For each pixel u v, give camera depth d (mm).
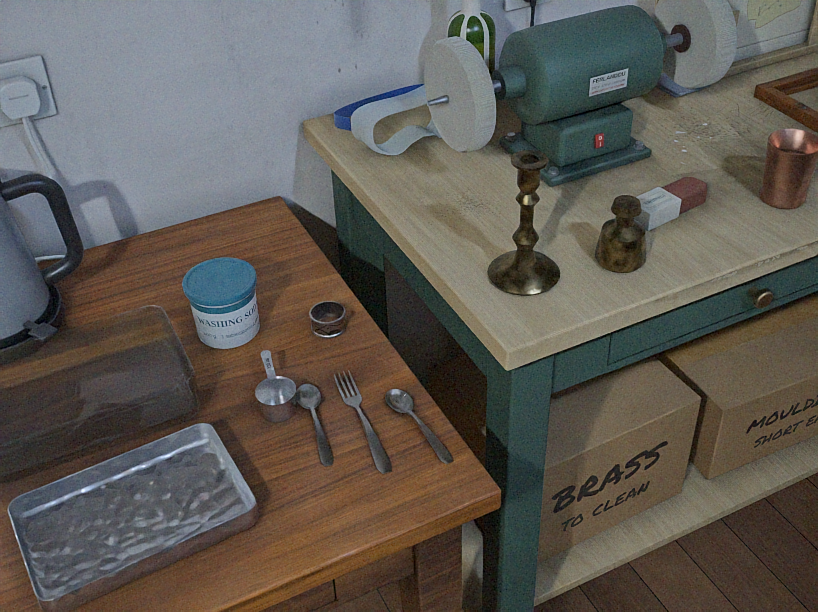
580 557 1670
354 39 1487
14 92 1269
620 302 1131
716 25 1318
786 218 1257
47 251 1450
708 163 1371
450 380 1678
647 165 1371
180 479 1093
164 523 1045
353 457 1114
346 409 1175
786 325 1858
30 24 1262
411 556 1140
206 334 1260
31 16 1257
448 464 1101
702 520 1725
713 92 1542
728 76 1585
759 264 1195
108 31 1312
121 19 1311
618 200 1149
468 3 1414
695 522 1722
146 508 1062
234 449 1129
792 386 1735
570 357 1200
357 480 1086
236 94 1449
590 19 1285
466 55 1197
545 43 1245
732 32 1326
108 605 968
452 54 1209
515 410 1192
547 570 1651
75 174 1403
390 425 1152
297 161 1561
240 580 986
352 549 1013
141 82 1372
